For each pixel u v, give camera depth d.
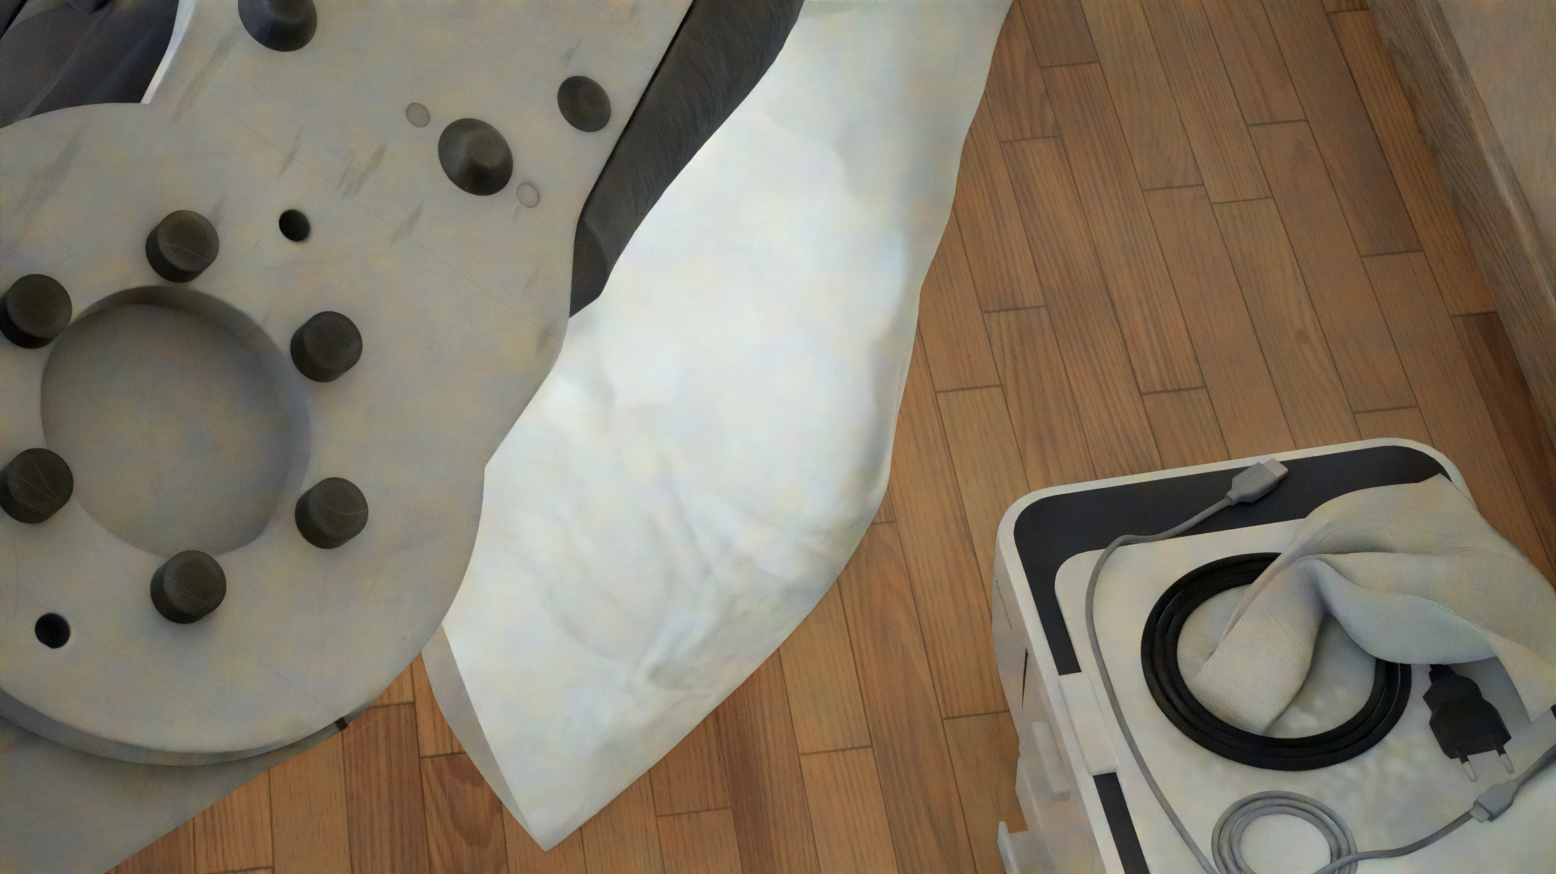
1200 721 1.539
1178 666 1.564
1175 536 1.638
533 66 0.300
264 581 0.270
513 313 0.291
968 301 1.948
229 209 0.279
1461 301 1.952
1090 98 2.075
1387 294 1.955
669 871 1.663
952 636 1.771
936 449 1.865
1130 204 2.007
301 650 0.270
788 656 1.760
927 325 1.934
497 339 0.289
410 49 0.294
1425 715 1.550
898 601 1.787
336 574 0.274
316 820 1.683
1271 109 2.069
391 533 0.278
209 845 1.672
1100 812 1.521
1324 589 1.569
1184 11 2.134
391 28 0.293
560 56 0.302
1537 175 1.882
